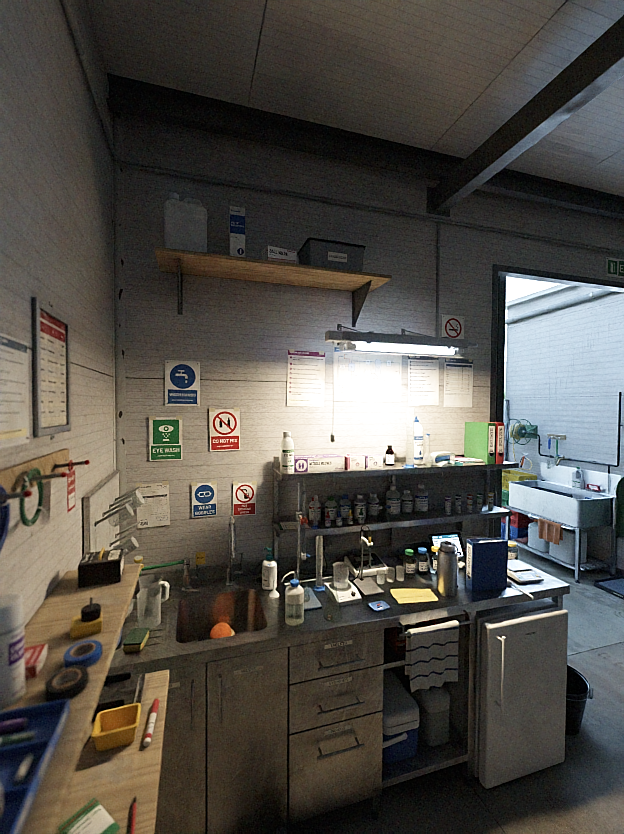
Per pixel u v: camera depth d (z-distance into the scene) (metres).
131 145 1.727
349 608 1.620
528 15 1.338
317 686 1.476
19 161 0.796
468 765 1.735
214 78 1.604
